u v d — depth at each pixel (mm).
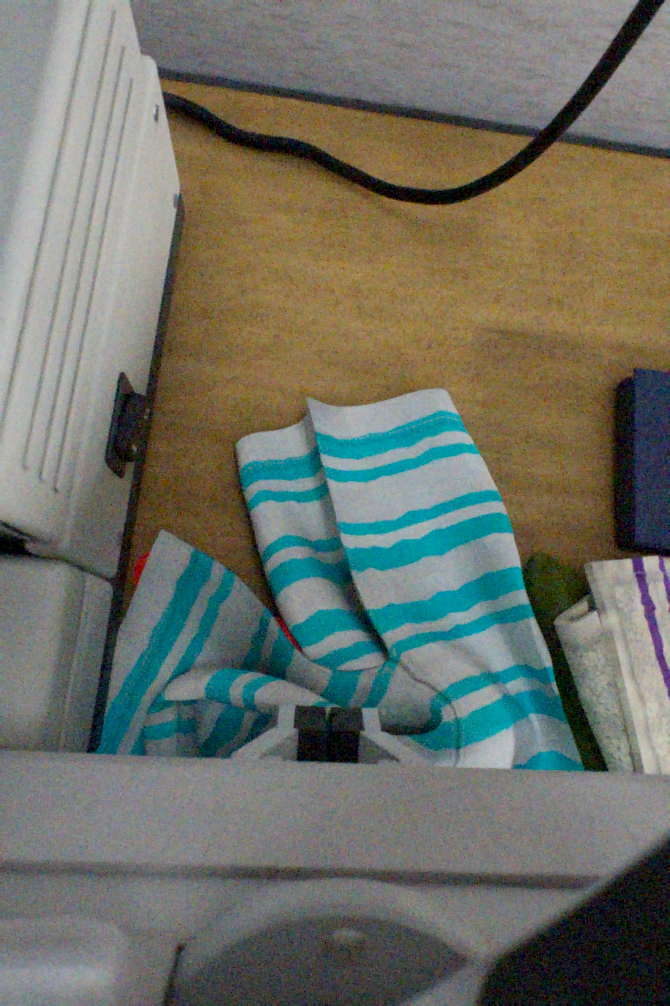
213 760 164
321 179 346
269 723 254
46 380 172
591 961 56
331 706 227
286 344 325
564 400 333
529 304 342
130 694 285
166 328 322
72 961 95
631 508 307
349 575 296
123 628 289
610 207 358
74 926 100
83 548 223
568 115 239
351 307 332
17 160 157
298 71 357
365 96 368
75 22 169
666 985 51
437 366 330
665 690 267
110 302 224
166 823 140
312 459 311
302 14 325
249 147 346
